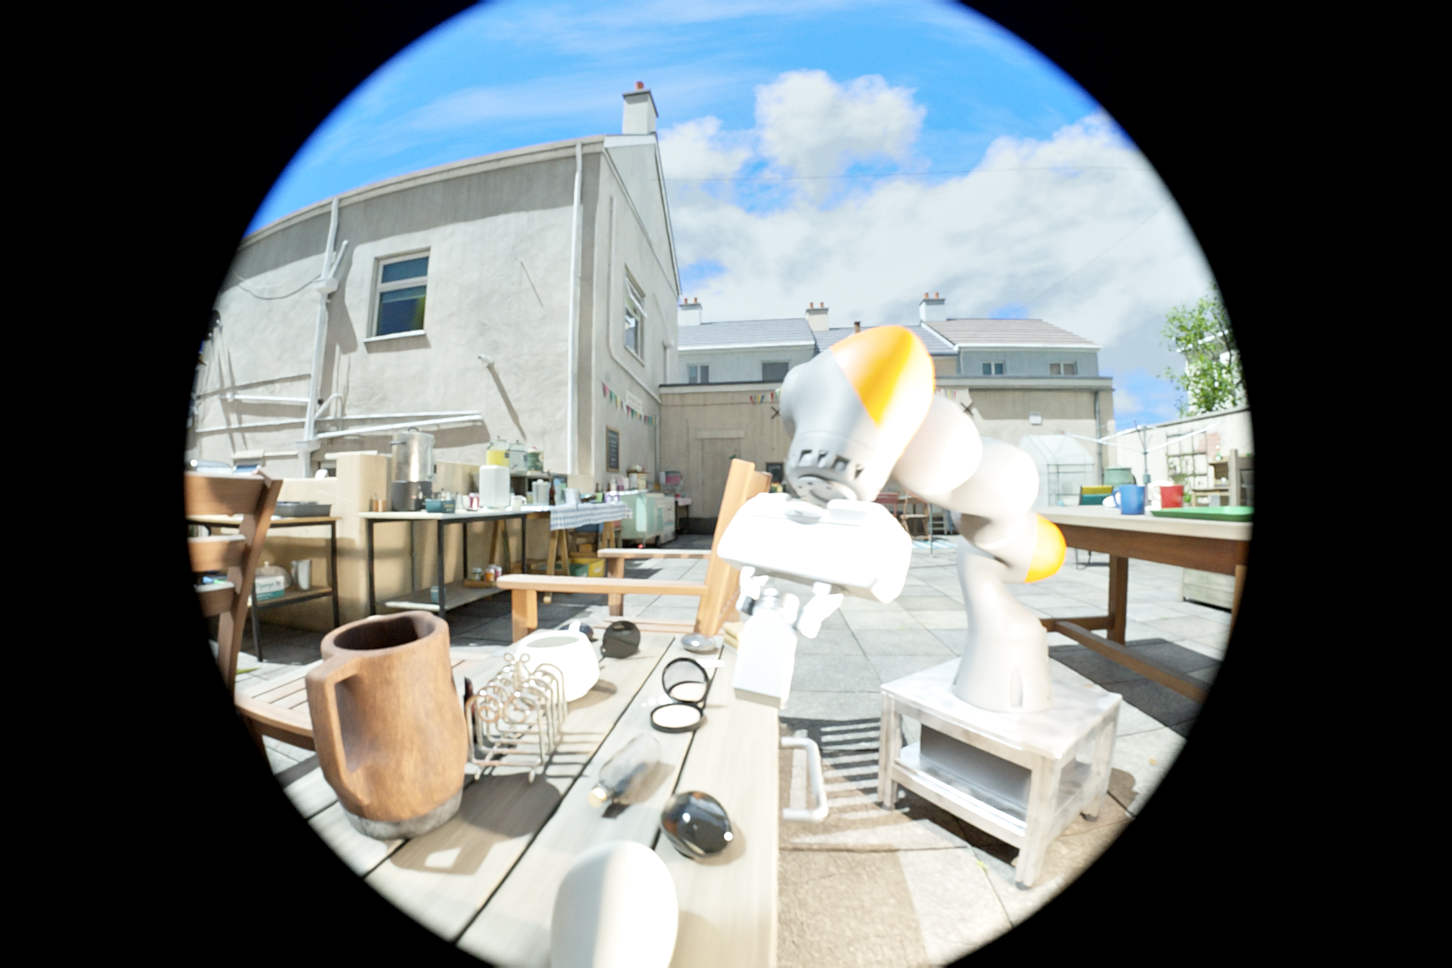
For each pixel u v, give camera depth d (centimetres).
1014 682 97.9
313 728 29.3
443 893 28.5
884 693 115.2
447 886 29.4
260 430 692.8
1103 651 172.1
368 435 661.4
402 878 29.0
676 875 32.9
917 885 86.0
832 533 41.9
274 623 259.9
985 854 92.4
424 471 267.3
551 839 36.5
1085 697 99.1
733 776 46.9
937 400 60.3
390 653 34.8
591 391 620.1
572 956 19.8
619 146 697.8
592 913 22.0
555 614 321.3
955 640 253.2
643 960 20.4
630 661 81.8
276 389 690.0
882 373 45.5
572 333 616.7
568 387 623.7
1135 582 374.0
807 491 47.9
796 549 43.3
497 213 646.8
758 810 41.2
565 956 19.9
